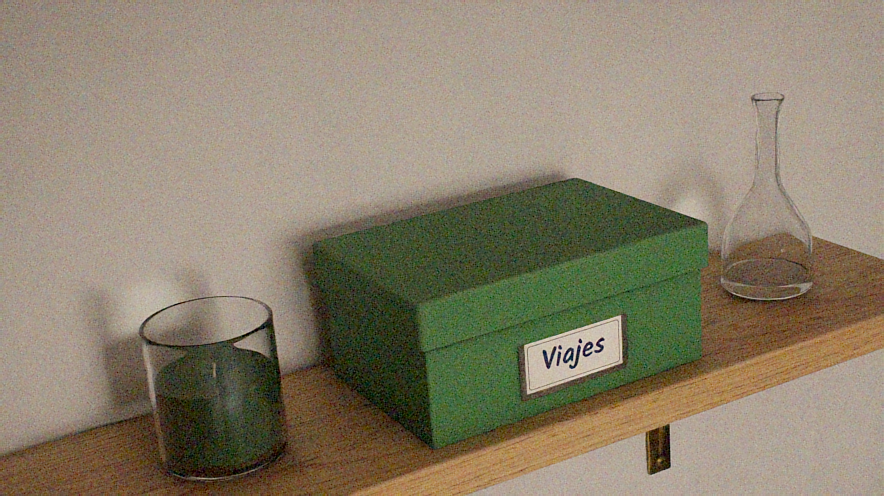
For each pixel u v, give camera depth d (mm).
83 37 798
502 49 944
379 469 783
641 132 1026
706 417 1143
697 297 877
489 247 846
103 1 798
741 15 1043
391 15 894
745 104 1070
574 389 844
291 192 893
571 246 836
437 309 768
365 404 868
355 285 834
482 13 928
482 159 961
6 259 811
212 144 856
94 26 799
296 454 809
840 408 1226
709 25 1030
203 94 844
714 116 1057
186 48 831
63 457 829
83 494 782
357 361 873
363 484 767
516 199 939
